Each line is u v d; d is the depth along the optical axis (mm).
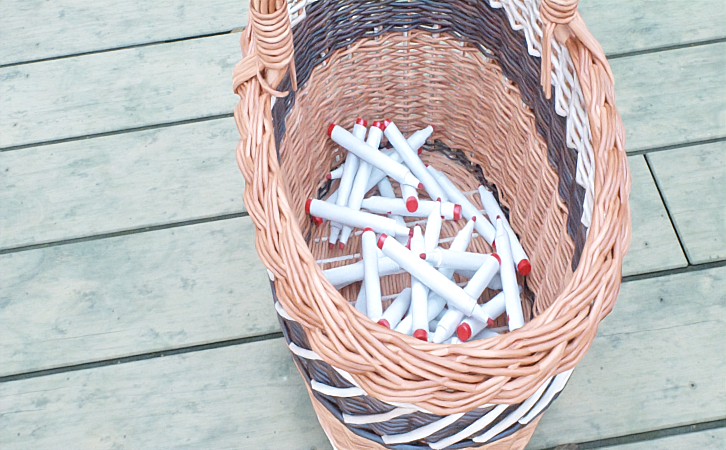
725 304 692
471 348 361
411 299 661
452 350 364
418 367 365
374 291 624
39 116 900
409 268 611
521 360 365
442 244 732
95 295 745
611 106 460
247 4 998
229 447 645
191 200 808
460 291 599
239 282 742
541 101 590
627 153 808
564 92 524
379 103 753
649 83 862
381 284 711
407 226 747
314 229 754
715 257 721
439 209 683
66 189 829
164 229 787
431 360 361
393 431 454
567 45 487
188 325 718
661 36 906
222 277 747
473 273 680
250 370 686
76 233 792
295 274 400
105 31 986
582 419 638
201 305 730
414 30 707
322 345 390
